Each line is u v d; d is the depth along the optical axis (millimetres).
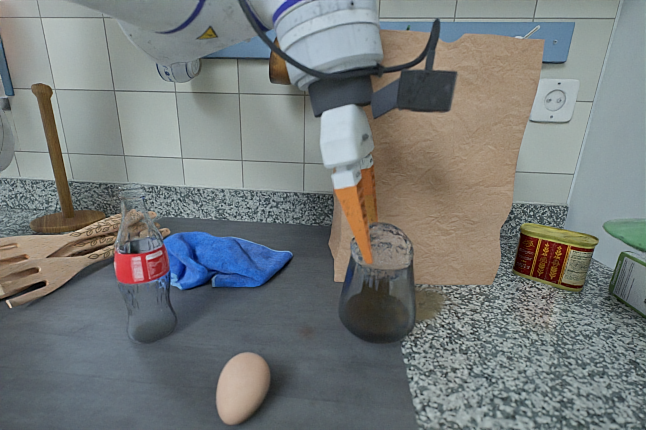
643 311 425
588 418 274
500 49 397
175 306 416
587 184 657
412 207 457
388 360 332
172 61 346
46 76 733
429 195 453
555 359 343
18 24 706
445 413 274
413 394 293
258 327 379
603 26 602
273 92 695
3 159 571
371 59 284
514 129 431
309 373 312
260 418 263
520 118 426
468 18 619
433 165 441
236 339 357
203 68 694
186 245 477
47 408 266
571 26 592
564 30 595
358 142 271
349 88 285
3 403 270
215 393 286
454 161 442
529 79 412
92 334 358
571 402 289
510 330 390
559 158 676
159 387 290
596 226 627
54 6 687
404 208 458
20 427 250
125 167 779
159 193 776
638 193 540
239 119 719
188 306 417
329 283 488
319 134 711
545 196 702
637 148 547
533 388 304
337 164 262
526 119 428
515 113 424
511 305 445
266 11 288
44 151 788
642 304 427
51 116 656
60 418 258
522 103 420
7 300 385
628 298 449
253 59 679
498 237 478
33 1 689
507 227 717
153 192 777
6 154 569
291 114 704
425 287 487
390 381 305
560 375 321
